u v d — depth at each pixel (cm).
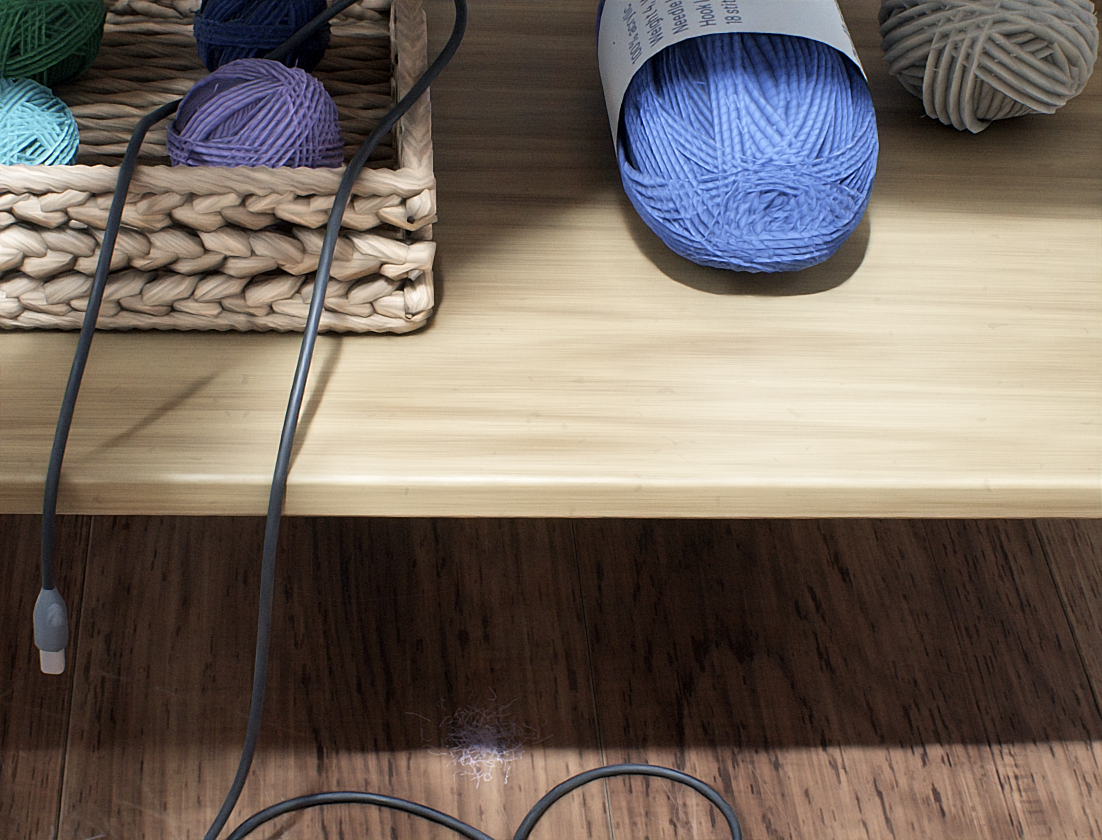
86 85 97.0
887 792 98.9
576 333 86.5
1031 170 98.1
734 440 82.0
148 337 84.6
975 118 98.3
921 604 108.7
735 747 100.6
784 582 109.4
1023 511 81.9
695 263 90.7
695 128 85.0
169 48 99.8
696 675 104.0
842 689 103.9
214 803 96.1
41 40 92.5
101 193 80.8
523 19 105.7
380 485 79.2
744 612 107.6
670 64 87.2
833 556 111.1
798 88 85.9
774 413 83.4
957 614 108.3
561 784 97.6
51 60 93.1
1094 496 81.7
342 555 109.0
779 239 86.5
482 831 95.8
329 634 104.7
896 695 103.7
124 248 82.1
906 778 99.7
